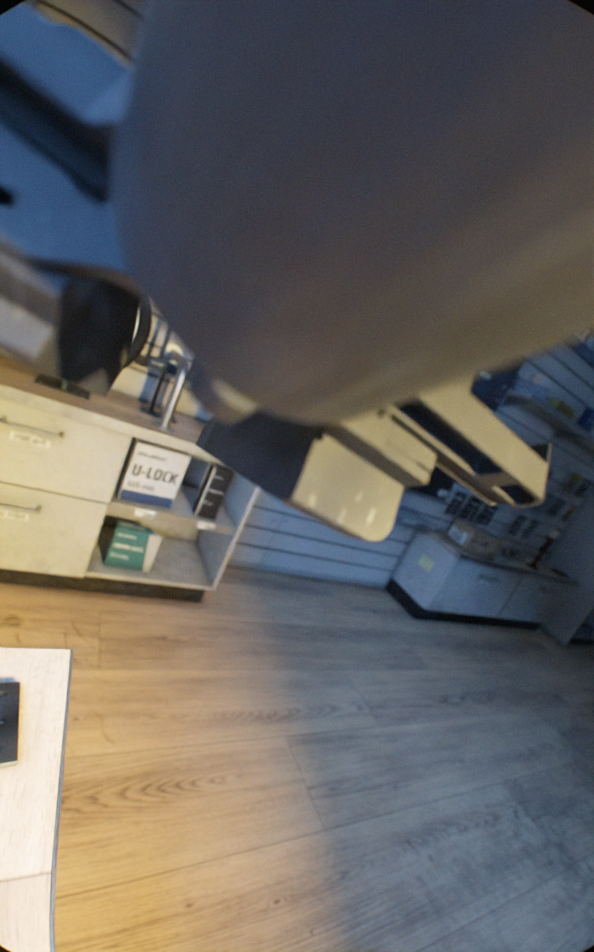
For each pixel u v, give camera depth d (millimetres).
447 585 2141
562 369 2284
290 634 1598
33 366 67
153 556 1390
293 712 1228
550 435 2488
